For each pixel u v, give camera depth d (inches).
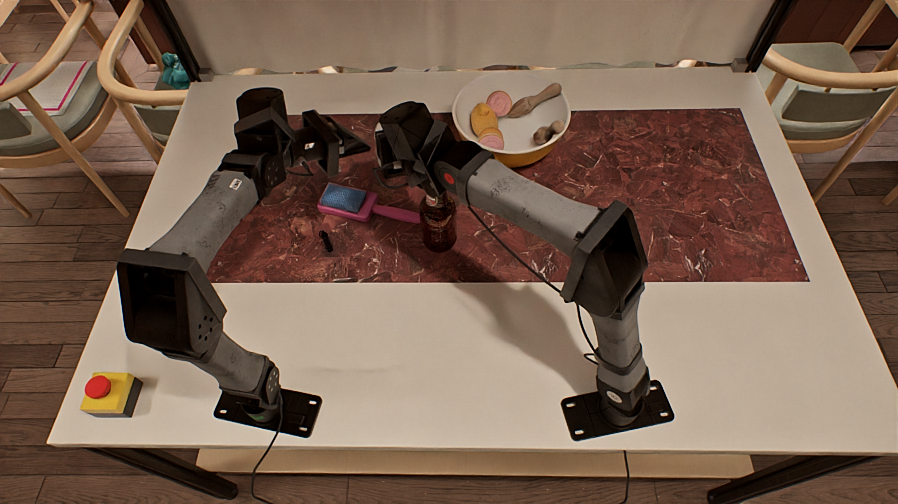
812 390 37.65
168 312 24.72
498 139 47.63
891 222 82.18
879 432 35.97
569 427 36.49
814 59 76.60
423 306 42.32
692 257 43.77
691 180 48.09
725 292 42.02
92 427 38.09
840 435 35.96
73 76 80.40
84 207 89.60
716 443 35.97
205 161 51.58
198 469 55.01
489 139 47.48
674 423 36.77
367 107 54.82
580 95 54.64
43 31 116.85
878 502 61.62
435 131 29.83
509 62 57.30
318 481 65.04
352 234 46.25
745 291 42.00
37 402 71.68
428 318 41.74
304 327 41.71
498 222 46.37
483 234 45.75
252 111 30.89
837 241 80.71
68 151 75.38
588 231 24.61
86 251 84.73
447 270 43.95
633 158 49.74
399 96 55.54
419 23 52.94
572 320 41.20
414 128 29.25
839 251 79.82
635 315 28.55
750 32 53.44
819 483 62.92
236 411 37.92
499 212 27.79
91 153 96.34
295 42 55.06
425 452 57.60
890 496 61.91
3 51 113.52
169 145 52.92
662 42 54.89
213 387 39.36
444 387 38.72
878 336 72.38
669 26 53.31
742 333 40.13
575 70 56.72
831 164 88.76
